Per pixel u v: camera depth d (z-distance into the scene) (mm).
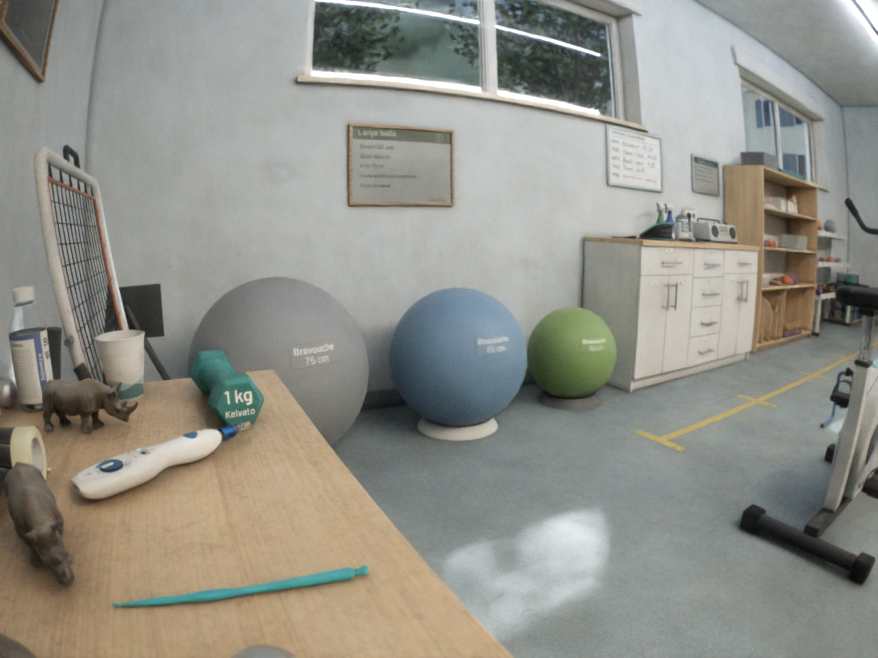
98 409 518
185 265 2312
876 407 1243
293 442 515
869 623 832
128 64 1987
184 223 2276
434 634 251
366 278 2727
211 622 246
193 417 573
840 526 1328
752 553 1322
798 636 905
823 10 2884
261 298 1871
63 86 1426
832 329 4878
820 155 5106
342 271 2664
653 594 1230
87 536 308
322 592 285
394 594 286
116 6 1875
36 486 270
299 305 1891
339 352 1912
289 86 2370
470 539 1595
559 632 1131
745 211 3790
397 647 240
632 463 2081
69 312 803
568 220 3238
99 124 1989
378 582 298
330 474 447
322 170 2527
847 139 5376
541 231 3158
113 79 1970
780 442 2114
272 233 2475
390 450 2302
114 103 2001
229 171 2327
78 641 202
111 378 600
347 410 1970
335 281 2657
